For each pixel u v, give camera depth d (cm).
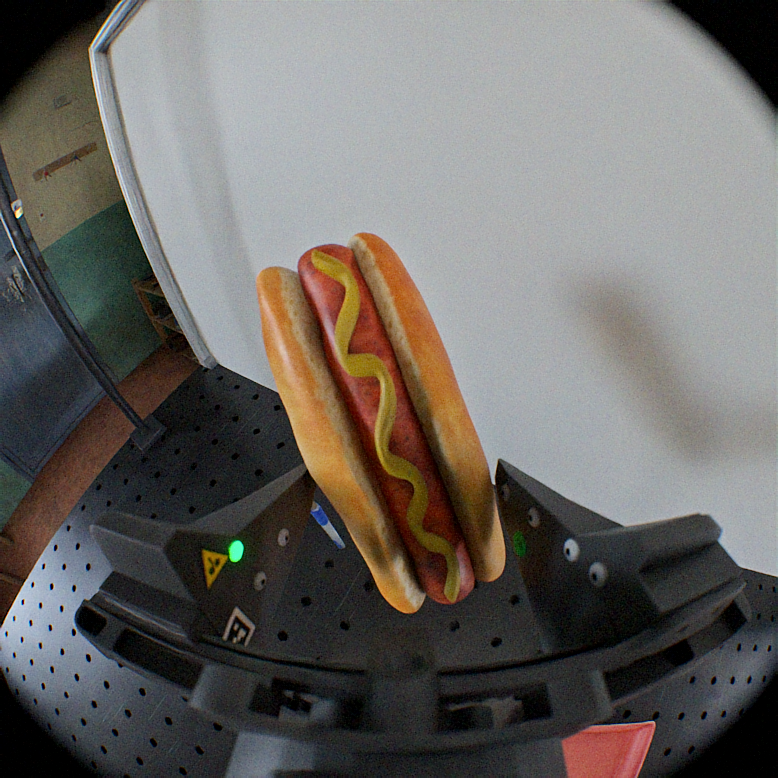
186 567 5.0
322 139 17.5
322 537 34.4
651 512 26.0
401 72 12.0
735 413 14.1
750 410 13.0
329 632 26.8
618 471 25.1
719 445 16.5
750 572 20.0
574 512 7.4
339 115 15.6
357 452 10.4
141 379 161.6
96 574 27.9
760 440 13.3
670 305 13.8
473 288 21.2
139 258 146.0
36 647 16.1
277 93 15.4
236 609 6.5
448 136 14.2
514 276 18.9
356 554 32.9
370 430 10.3
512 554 31.5
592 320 17.8
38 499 100.9
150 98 18.0
